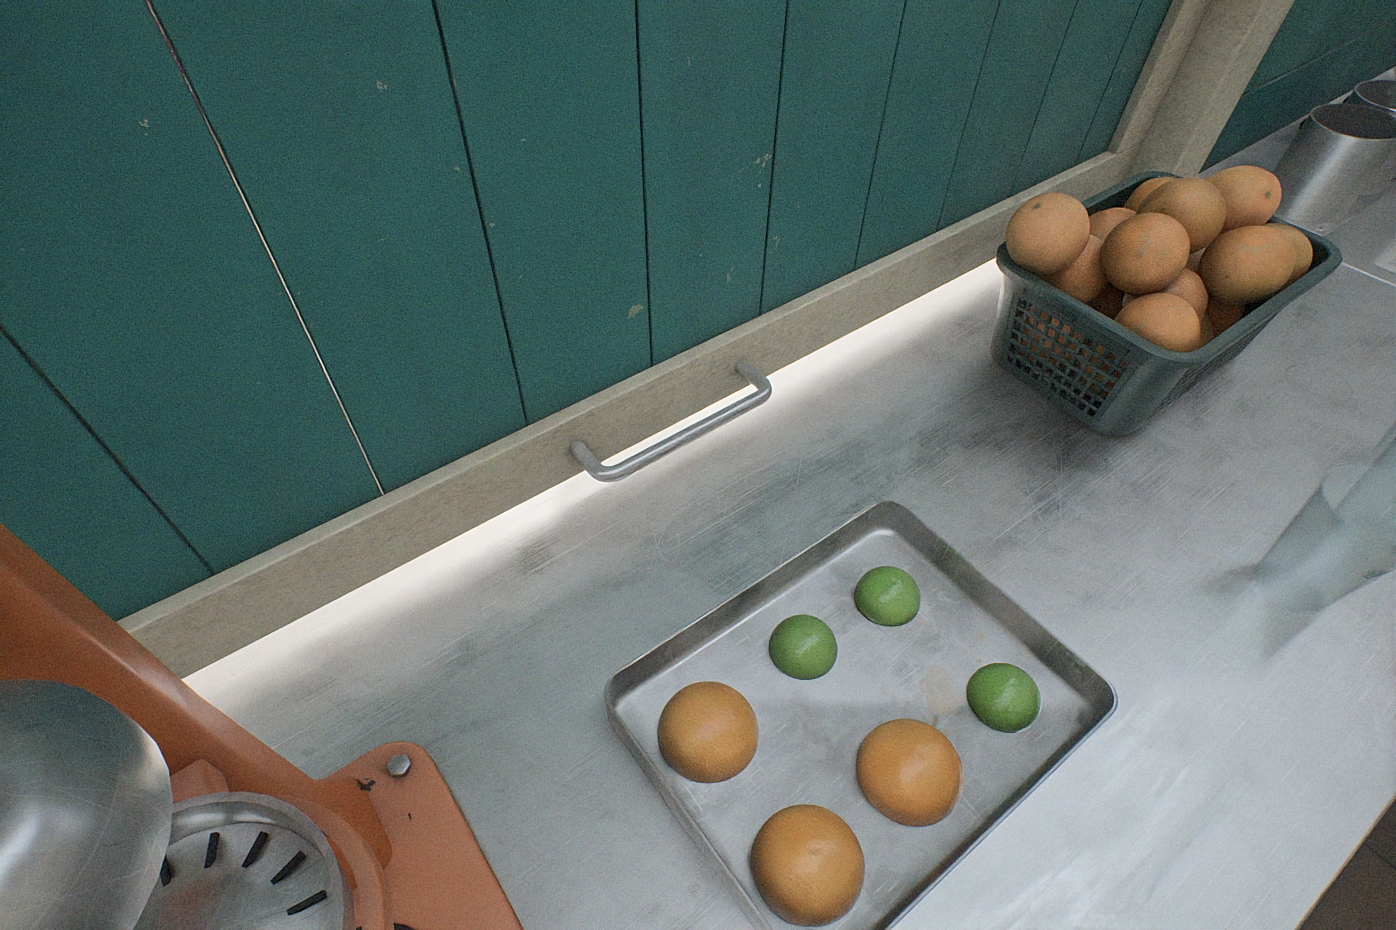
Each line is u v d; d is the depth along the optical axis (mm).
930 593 635
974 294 910
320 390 488
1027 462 736
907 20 597
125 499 455
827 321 769
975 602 626
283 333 449
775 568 607
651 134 519
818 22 545
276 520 530
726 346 694
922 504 701
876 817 519
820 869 466
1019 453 744
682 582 645
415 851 491
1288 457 743
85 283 374
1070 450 747
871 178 693
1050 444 752
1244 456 744
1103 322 677
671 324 652
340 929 278
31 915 167
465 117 435
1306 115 1221
